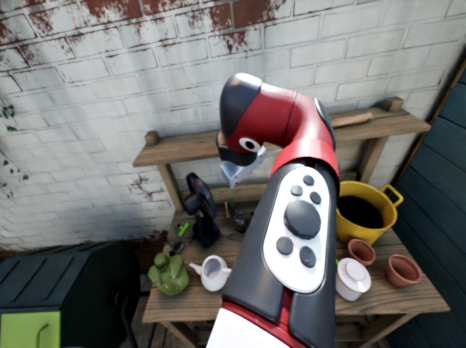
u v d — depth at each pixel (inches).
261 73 29.10
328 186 6.97
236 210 39.74
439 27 25.36
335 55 27.44
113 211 49.44
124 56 27.74
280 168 8.09
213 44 26.79
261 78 29.49
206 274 31.80
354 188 34.92
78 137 36.20
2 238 57.84
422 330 36.87
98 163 39.89
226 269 29.31
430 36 25.97
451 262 30.46
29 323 27.51
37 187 44.36
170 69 28.84
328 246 5.67
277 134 11.30
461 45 26.63
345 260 26.99
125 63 28.29
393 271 25.50
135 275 44.91
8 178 42.67
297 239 5.42
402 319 30.06
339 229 31.62
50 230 54.82
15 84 30.28
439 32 25.69
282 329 4.31
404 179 38.24
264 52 27.40
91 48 27.18
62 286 29.81
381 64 28.11
